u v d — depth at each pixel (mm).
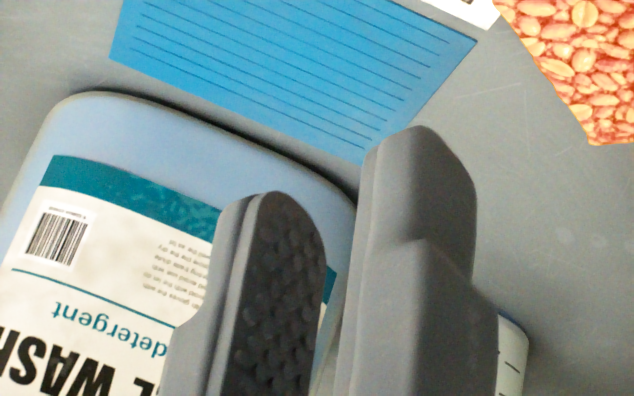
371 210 165
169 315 387
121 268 388
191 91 414
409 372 139
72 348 372
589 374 536
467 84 360
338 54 366
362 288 154
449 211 169
